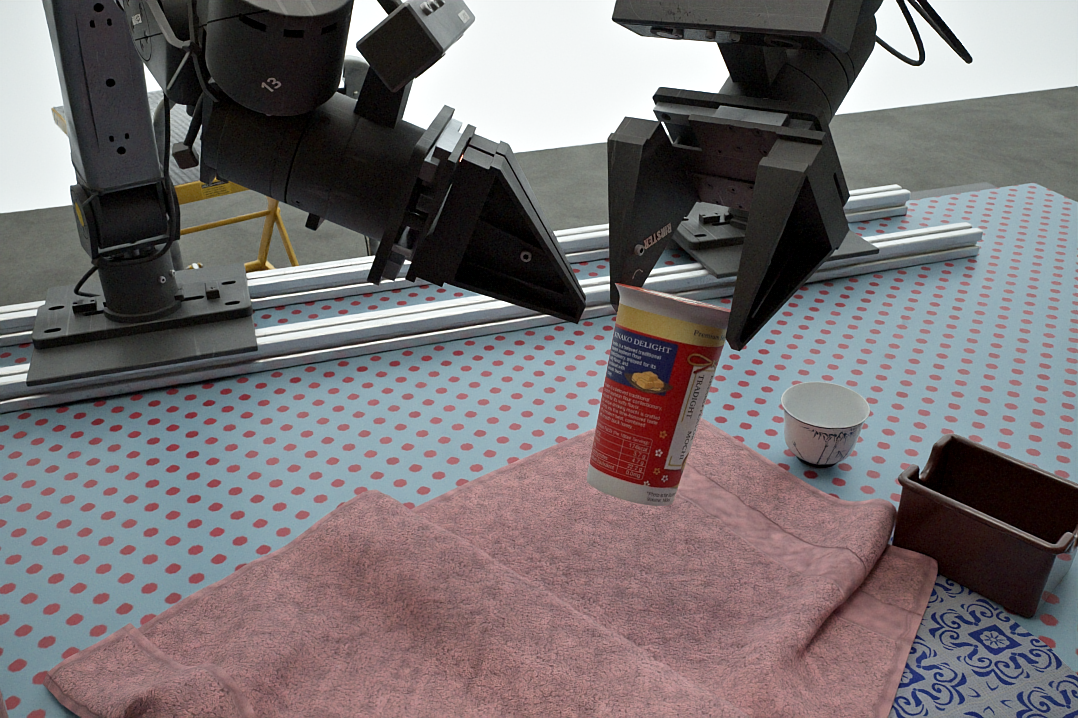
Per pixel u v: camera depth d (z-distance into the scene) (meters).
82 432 0.828
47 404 0.861
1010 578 0.626
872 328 0.968
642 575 0.663
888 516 0.671
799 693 0.569
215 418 0.844
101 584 0.668
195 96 0.509
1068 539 0.602
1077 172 3.700
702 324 0.507
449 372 0.905
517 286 0.523
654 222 0.560
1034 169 3.735
